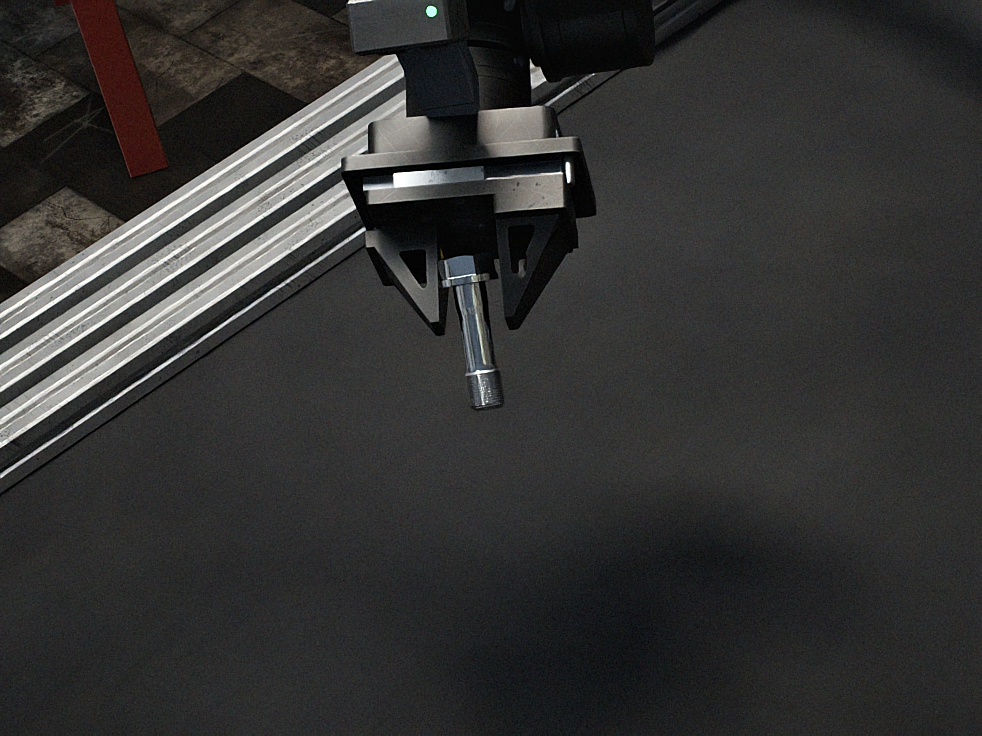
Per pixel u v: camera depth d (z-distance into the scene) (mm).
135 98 3236
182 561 1426
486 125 1155
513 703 1291
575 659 1305
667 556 1349
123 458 1507
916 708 1233
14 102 3498
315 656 1346
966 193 1533
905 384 1414
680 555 1347
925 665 1253
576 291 1539
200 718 1329
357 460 1461
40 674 1380
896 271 1491
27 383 1544
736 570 1330
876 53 1667
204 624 1383
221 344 1573
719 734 1246
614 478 1404
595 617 1325
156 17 3595
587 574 1351
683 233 1561
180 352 1555
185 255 1600
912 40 1669
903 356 1432
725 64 1693
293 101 3351
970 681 1239
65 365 1538
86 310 1578
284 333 1568
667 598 1325
